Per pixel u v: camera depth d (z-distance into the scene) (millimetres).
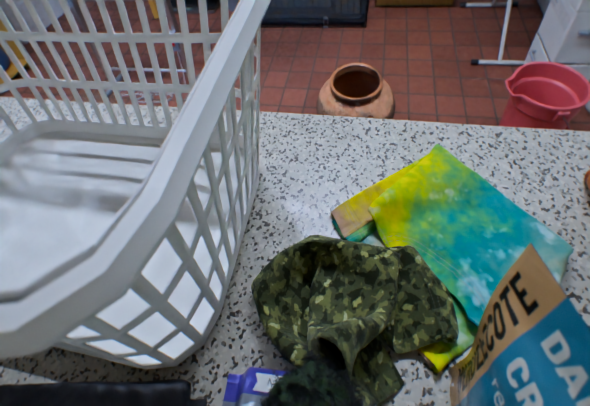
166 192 153
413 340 309
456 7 2407
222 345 335
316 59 2233
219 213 287
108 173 489
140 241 142
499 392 197
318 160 460
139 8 400
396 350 307
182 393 302
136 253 140
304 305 340
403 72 2053
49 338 127
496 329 202
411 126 476
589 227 361
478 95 1864
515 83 1585
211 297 304
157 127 500
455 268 344
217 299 326
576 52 1562
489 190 389
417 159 441
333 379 217
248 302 357
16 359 351
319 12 2470
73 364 341
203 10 384
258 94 360
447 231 369
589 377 150
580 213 371
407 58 2129
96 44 442
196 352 334
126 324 207
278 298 339
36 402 315
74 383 318
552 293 163
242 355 328
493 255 346
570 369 158
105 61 454
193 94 197
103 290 132
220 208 288
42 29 448
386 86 1572
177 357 309
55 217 453
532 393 174
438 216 380
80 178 490
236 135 301
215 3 2798
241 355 328
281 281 340
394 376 300
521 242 347
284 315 333
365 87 1760
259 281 343
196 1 2862
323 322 308
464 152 439
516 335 185
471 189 390
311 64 2207
